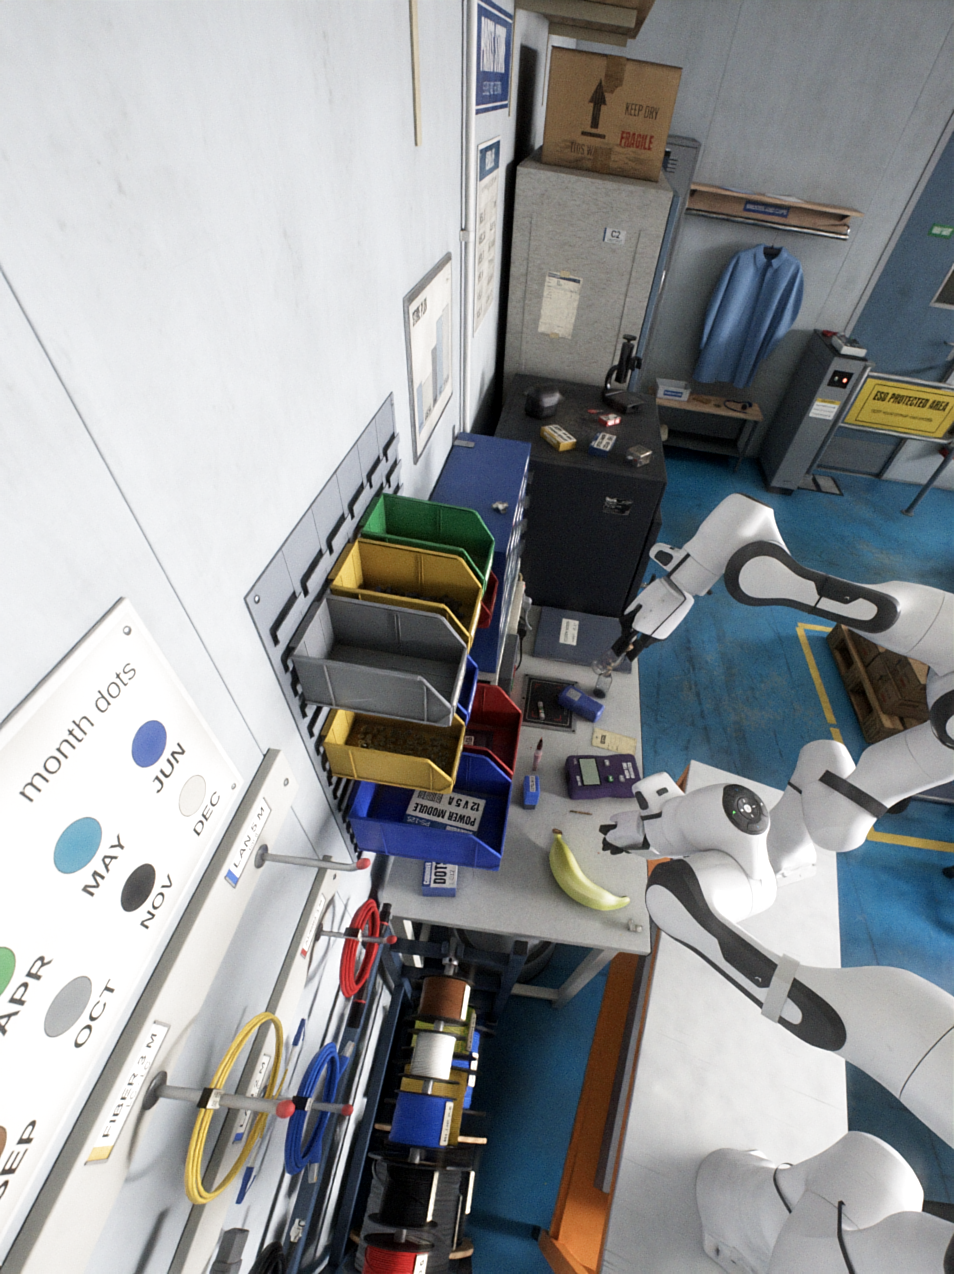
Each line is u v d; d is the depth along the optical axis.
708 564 0.894
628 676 1.477
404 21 0.568
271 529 0.452
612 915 1.048
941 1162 1.578
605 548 1.464
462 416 1.213
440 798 0.888
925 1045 0.457
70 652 0.269
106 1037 0.336
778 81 2.972
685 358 4.069
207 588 0.376
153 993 0.371
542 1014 1.712
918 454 4.426
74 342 0.247
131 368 0.282
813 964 1.185
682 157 2.942
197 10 0.289
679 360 4.084
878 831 2.297
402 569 0.653
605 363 1.622
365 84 0.500
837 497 4.296
